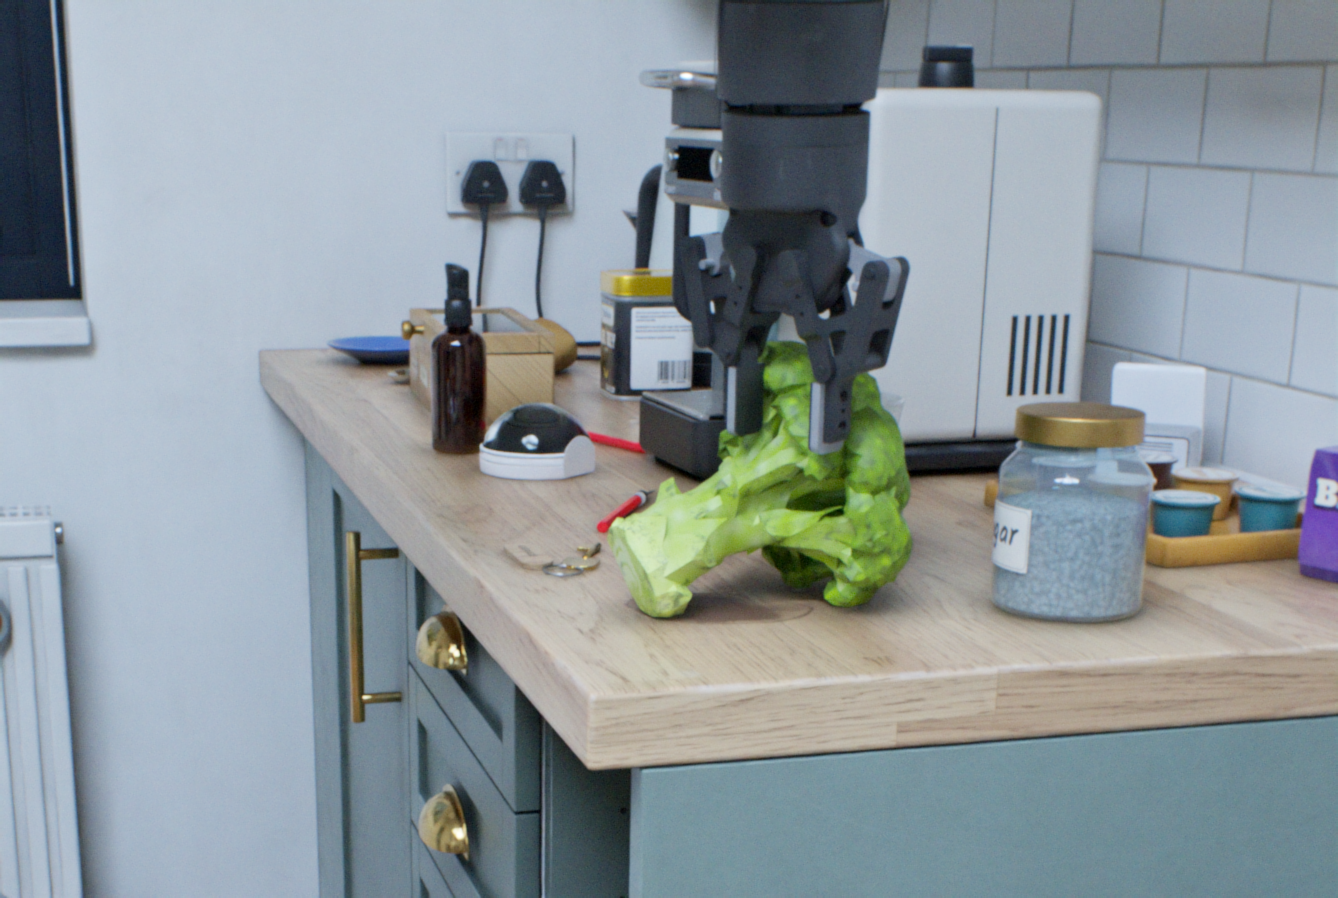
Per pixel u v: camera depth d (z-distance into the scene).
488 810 1.446
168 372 2.257
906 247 1.475
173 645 2.351
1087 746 1.057
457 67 2.239
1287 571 1.245
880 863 1.046
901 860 1.048
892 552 1.102
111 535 2.295
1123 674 1.048
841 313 1.054
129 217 2.197
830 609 1.141
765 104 1.009
